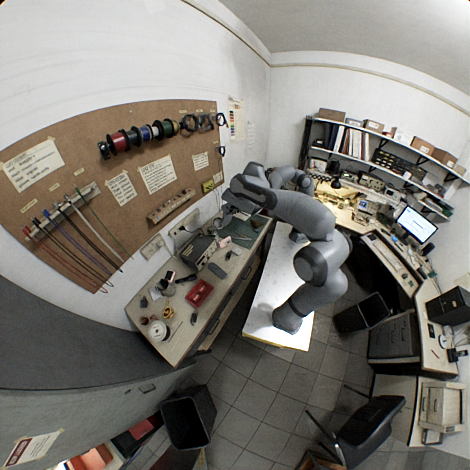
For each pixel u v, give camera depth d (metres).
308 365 0.963
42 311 0.192
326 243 0.302
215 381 0.930
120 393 0.246
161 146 0.555
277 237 1.285
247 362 1.061
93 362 0.247
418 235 0.837
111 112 0.284
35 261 0.209
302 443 0.409
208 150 0.855
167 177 0.673
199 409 0.530
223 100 0.740
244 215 1.225
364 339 0.999
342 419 0.482
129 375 0.335
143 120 0.410
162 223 0.767
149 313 0.650
